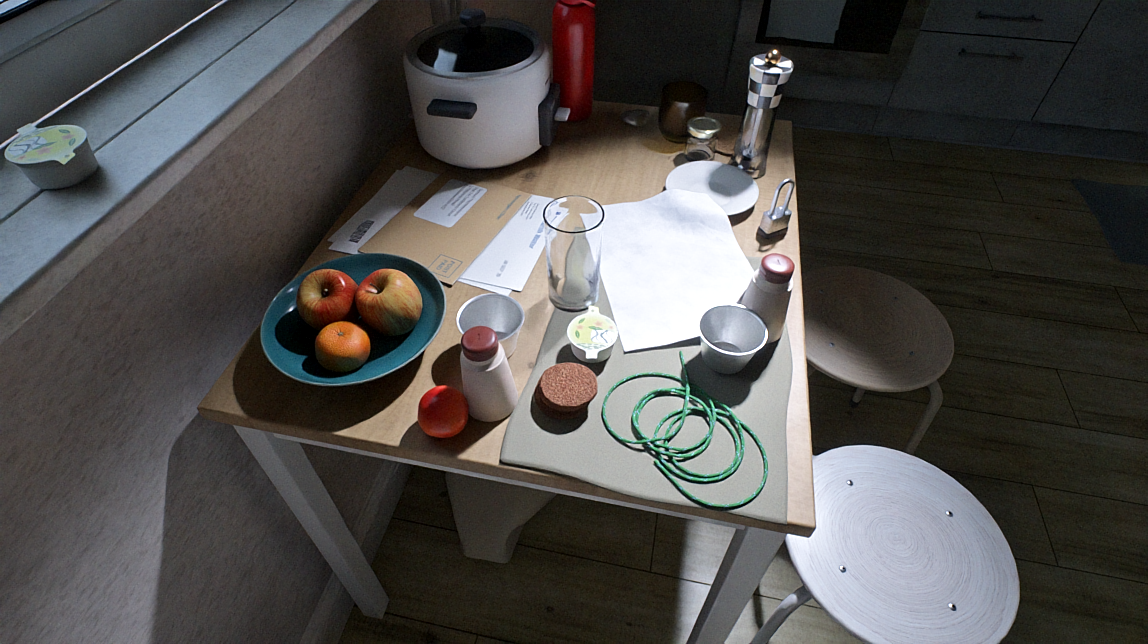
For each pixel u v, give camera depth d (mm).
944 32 2149
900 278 1941
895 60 2203
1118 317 1826
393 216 962
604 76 2513
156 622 756
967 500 951
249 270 827
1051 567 1329
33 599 592
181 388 739
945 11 2100
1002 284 1921
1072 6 2015
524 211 970
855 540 909
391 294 737
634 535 1379
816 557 892
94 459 635
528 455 675
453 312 825
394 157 1078
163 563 753
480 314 782
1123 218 2132
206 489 809
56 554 609
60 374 585
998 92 2245
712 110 2588
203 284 748
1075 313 1837
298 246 927
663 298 837
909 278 1941
